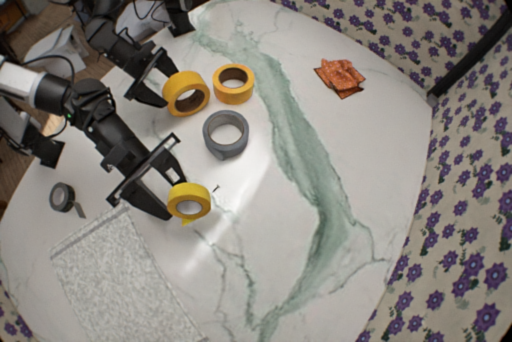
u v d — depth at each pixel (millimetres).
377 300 401
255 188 477
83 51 1542
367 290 410
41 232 384
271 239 442
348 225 462
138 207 286
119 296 363
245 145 494
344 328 376
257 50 632
